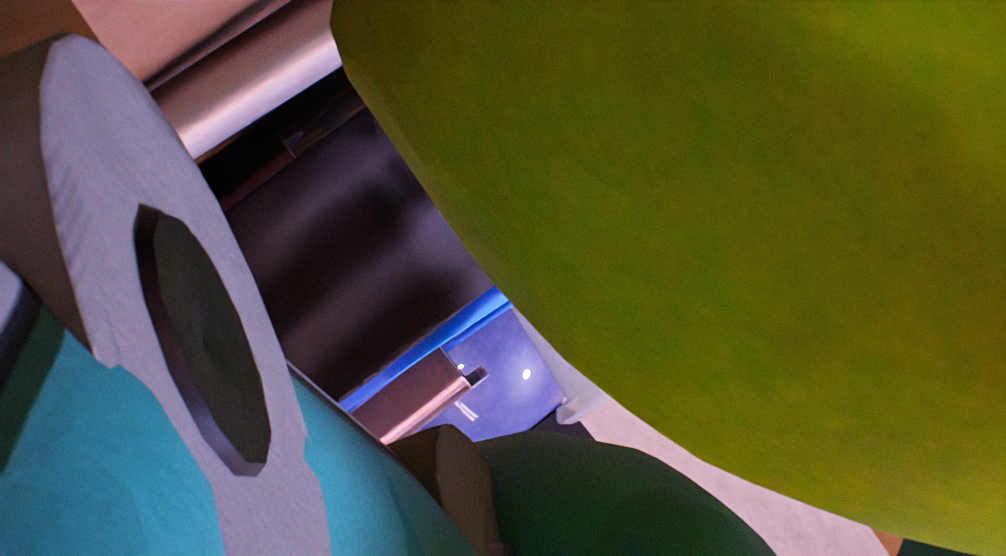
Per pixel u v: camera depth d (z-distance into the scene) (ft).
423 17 0.337
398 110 0.355
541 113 0.326
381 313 1.070
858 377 0.323
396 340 1.069
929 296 0.311
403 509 0.364
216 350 0.303
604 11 0.314
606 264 0.334
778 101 0.306
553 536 0.431
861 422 0.331
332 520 0.331
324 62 0.832
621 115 0.318
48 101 0.281
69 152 0.281
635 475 0.446
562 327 0.357
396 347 1.069
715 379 0.340
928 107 0.298
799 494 0.366
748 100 0.308
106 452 0.253
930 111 0.298
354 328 1.069
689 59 0.310
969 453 0.327
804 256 0.315
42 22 0.521
